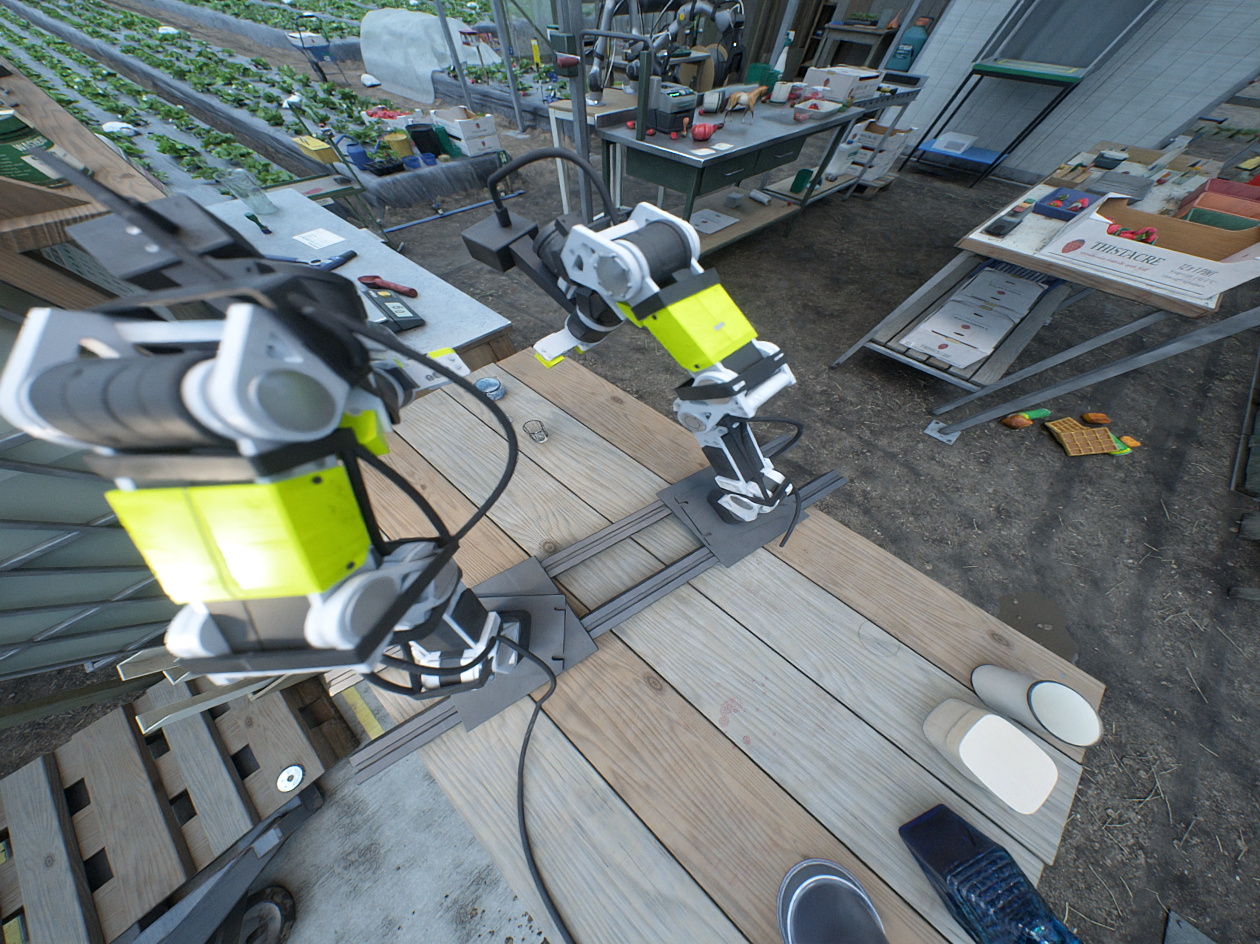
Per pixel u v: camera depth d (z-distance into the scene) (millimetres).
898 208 3052
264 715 904
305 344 156
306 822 889
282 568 142
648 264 230
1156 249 907
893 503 1439
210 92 3630
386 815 899
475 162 2768
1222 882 870
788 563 565
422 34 6132
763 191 2714
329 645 153
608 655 487
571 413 730
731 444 381
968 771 397
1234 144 4323
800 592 540
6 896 742
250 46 6266
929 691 472
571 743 435
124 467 124
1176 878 872
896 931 356
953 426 1572
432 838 878
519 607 472
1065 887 859
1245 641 1178
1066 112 2974
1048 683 435
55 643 721
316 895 823
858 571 560
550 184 3175
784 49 1899
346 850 864
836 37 3960
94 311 129
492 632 331
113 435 116
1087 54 2711
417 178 2600
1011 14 2512
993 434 1654
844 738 442
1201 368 1955
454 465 653
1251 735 1037
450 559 256
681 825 395
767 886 371
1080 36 2669
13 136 338
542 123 3785
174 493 129
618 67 2913
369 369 177
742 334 271
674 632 505
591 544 544
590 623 476
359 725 999
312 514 148
